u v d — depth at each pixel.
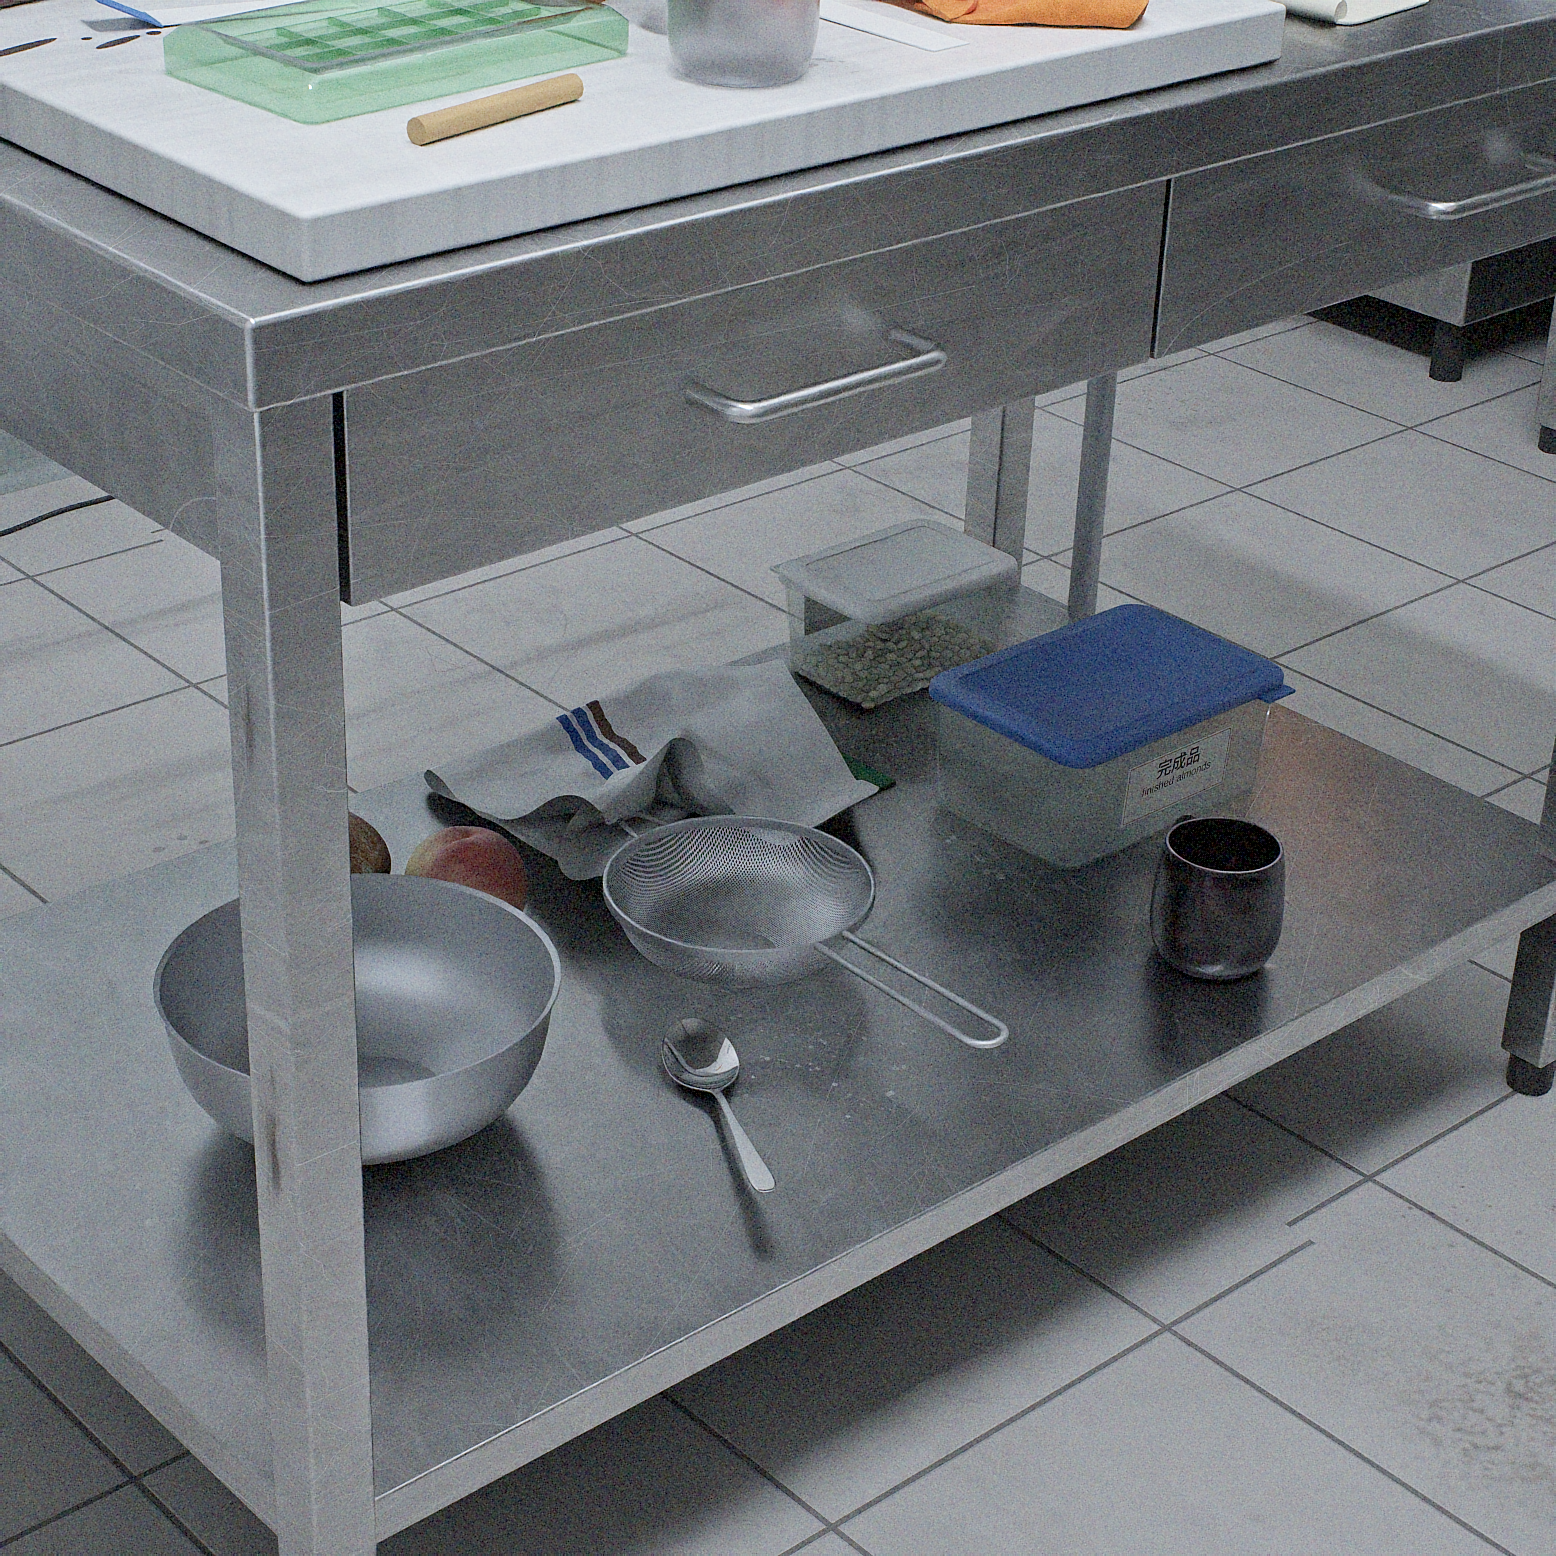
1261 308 1.643
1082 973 1.996
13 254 1.294
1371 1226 2.095
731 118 1.323
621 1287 1.686
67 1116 1.812
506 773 2.185
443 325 1.227
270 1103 1.397
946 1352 1.958
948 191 1.396
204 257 1.226
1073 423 3.420
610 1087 1.859
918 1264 2.039
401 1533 1.792
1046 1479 1.854
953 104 1.405
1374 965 2.018
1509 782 2.686
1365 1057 2.284
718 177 1.324
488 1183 1.767
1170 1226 2.087
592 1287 1.685
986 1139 1.824
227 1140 1.796
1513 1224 2.103
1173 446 3.368
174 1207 1.736
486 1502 1.818
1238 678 2.166
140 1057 1.871
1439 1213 2.111
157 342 1.221
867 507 3.185
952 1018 1.942
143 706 2.724
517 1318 1.658
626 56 1.408
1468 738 2.759
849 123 1.365
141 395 1.362
